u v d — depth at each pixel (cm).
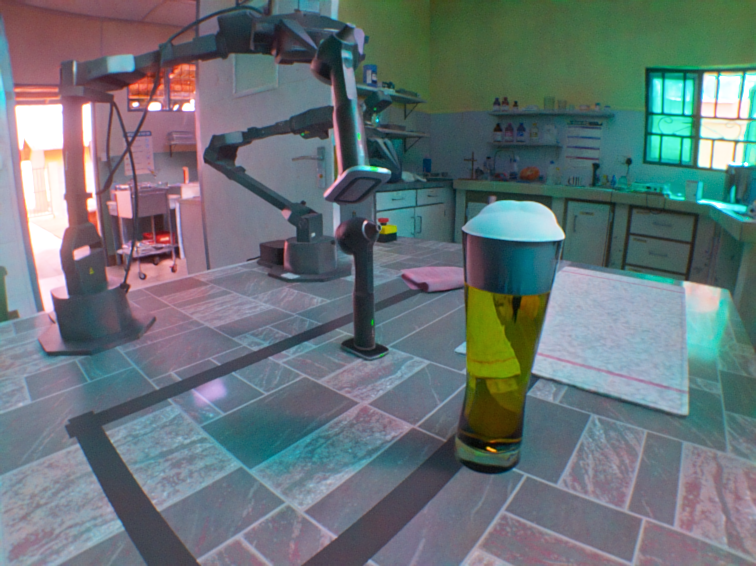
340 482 33.1
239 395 46.3
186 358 55.1
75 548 23.4
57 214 1093.3
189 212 268.0
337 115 37.5
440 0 345.2
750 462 30.5
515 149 340.7
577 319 67.8
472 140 364.5
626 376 48.0
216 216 218.7
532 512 29.0
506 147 345.5
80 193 55.6
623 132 279.1
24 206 149.0
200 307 75.8
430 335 63.4
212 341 60.9
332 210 166.0
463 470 34.4
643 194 234.8
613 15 256.6
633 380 46.9
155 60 50.9
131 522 26.8
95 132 373.8
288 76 163.1
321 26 46.9
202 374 50.8
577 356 54.2
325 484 32.9
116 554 23.6
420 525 28.5
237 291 85.7
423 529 28.1
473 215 324.4
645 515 26.9
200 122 209.5
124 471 32.3
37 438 34.8
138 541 25.1
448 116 373.6
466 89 355.7
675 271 235.7
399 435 39.5
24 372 47.8
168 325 66.8
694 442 34.5
